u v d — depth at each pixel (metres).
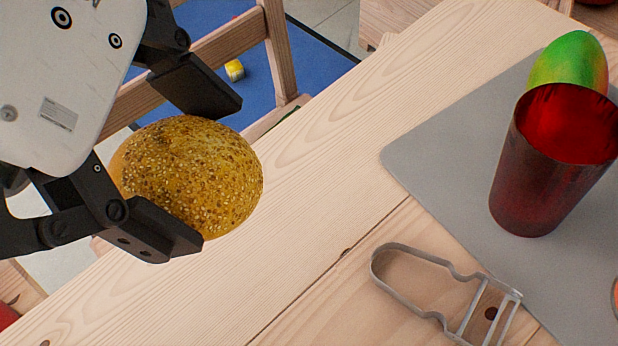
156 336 0.422
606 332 0.406
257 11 0.795
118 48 0.223
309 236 0.464
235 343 0.417
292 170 0.501
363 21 1.549
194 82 0.275
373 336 0.415
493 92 0.538
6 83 0.182
